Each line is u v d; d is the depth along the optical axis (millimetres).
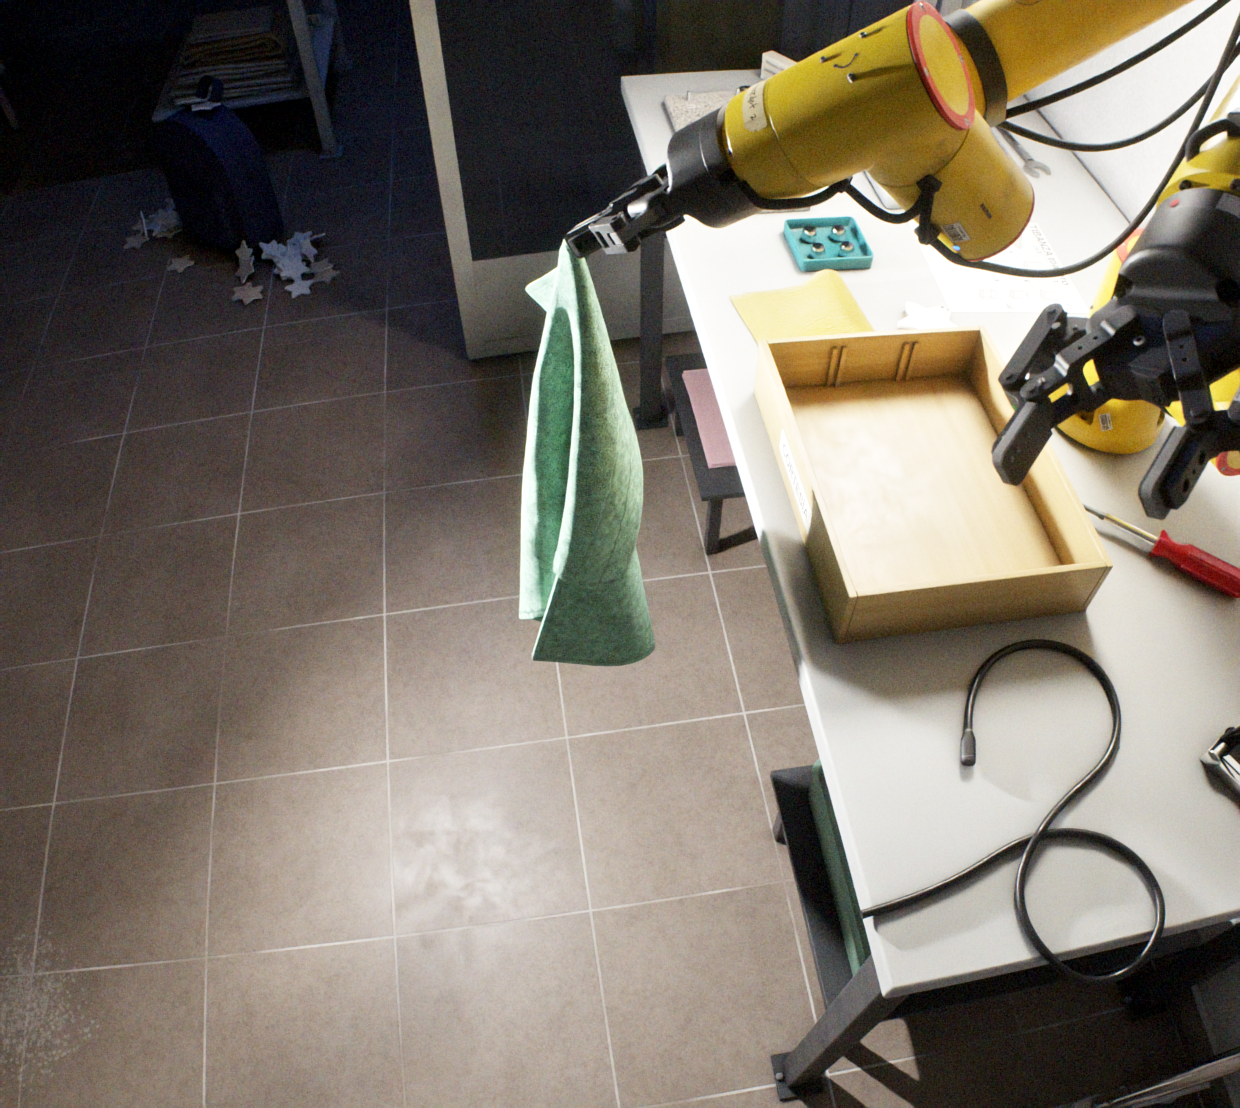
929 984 742
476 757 1712
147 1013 1459
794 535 976
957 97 521
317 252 2509
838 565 864
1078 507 905
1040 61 623
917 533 972
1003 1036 1452
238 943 1526
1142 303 435
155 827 1632
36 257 2569
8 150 2933
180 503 2034
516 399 2192
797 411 1063
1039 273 701
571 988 1499
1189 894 773
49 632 1853
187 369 2271
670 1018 1474
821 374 1073
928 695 878
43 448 2136
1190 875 783
